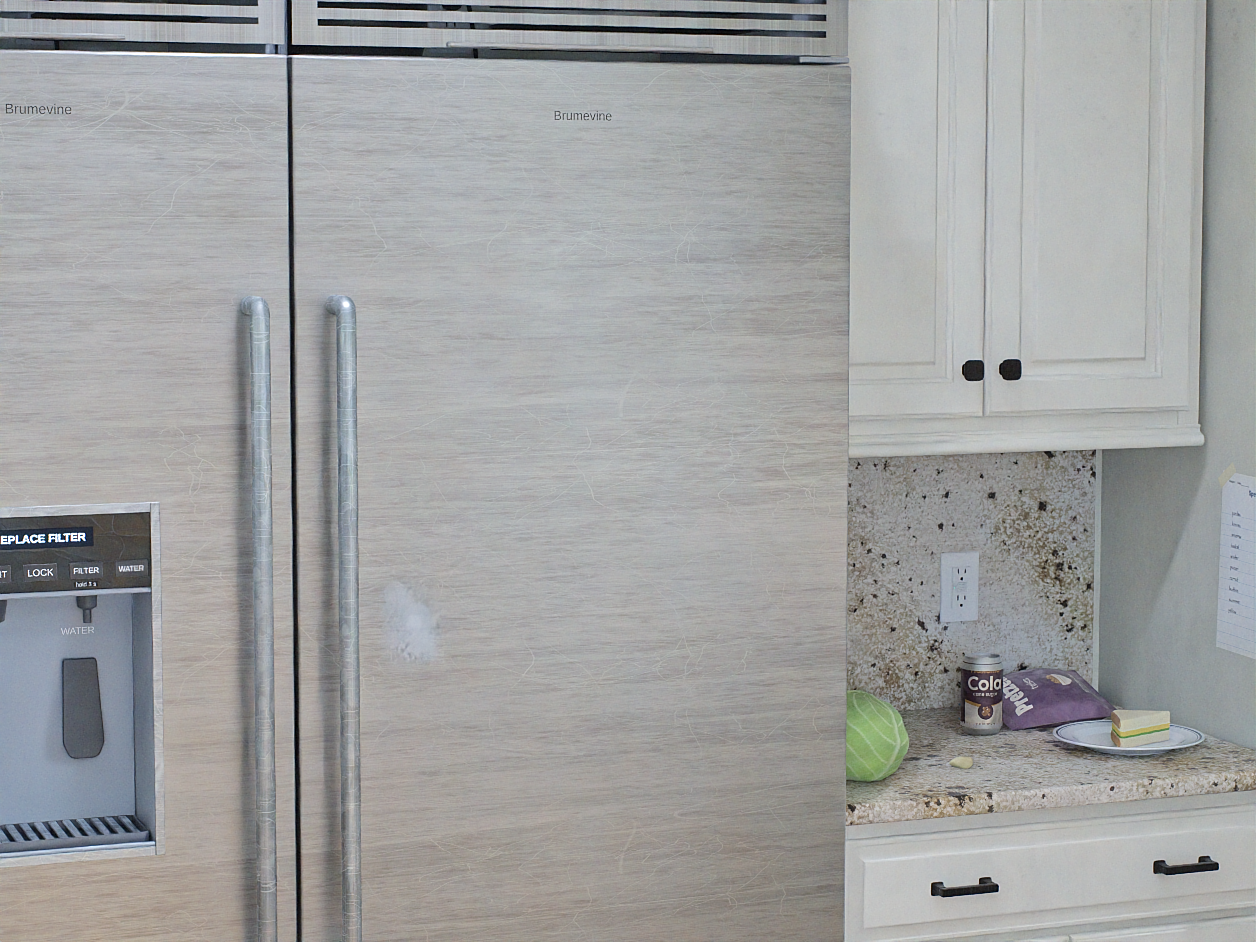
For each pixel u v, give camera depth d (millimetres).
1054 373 4248
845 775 3779
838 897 3791
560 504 3596
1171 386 4311
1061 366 4249
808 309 3698
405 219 3488
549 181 3552
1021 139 4183
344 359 3411
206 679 3449
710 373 3655
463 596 3560
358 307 3477
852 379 4125
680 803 3694
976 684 4340
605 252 3588
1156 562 4533
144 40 3360
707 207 3633
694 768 3697
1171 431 4338
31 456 3347
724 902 3730
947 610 4573
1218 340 4342
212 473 3429
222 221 3406
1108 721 4367
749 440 3684
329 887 3529
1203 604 4407
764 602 3712
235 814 3477
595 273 3586
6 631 3476
